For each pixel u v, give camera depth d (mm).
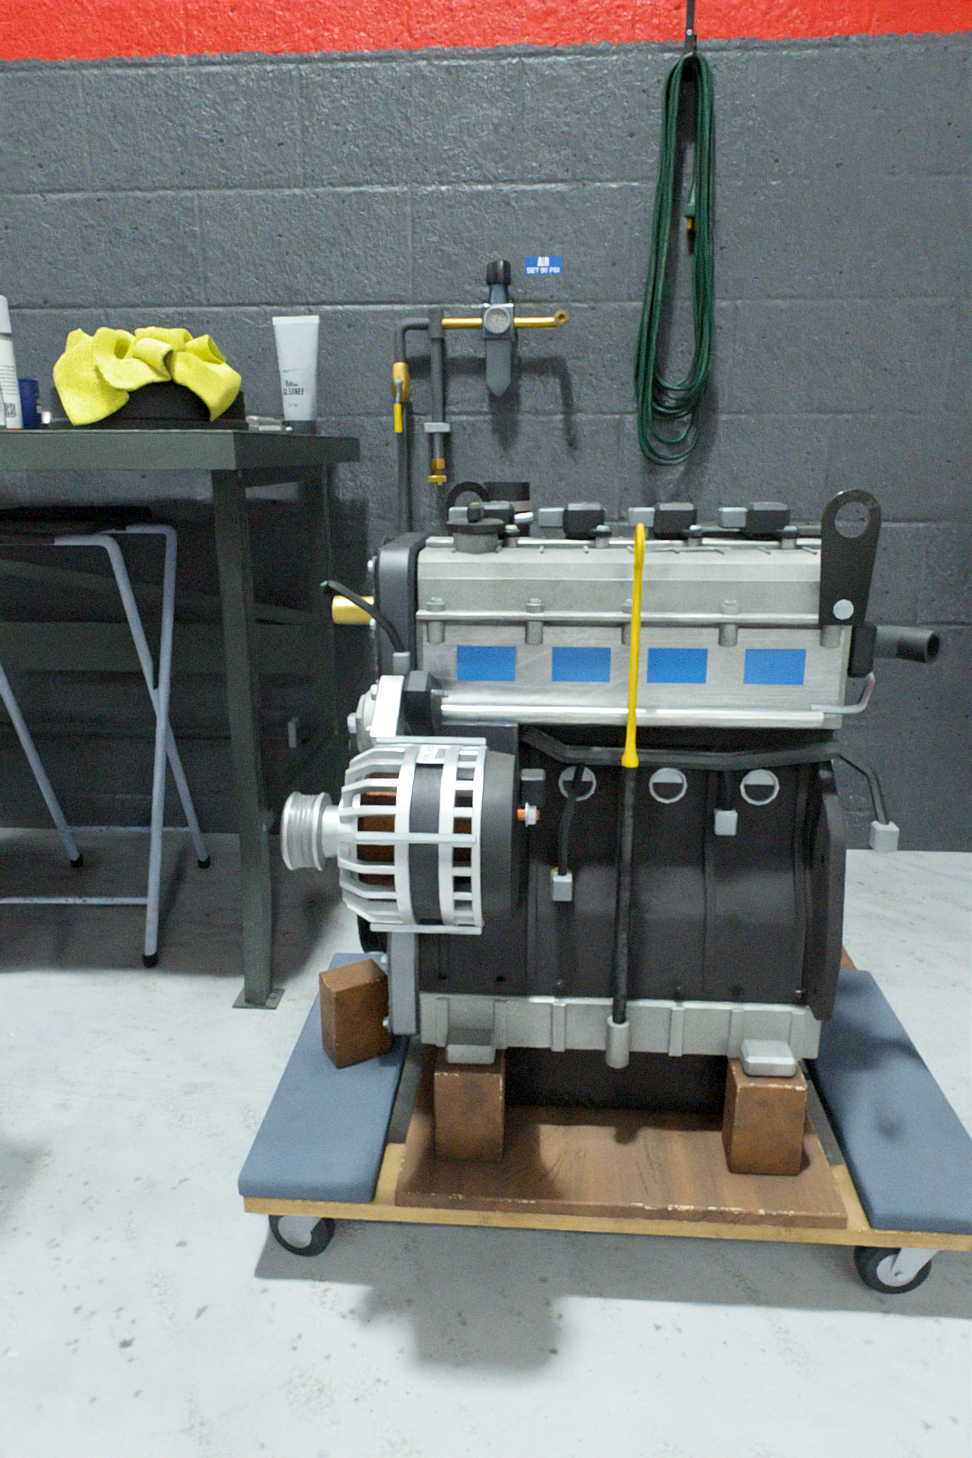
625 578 908
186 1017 1488
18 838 2173
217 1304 988
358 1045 1139
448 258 1832
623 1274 1024
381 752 750
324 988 1130
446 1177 977
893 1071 1130
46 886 1934
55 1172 1169
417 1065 1371
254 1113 1272
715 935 972
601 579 910
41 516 1496
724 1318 972
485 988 1000
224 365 1256
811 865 971
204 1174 1165
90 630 1972
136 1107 1284
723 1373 914
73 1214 1105
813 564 896
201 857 2000
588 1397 891
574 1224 956
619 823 986
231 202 1831
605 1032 997
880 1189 950
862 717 2023
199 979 1594
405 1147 1019
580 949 984
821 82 1710
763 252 1792
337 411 1924
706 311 1781
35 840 2162
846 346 1827
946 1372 915
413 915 735
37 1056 1393
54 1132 1238
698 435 1841
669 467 1910
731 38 1701
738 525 965
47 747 2171
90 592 2063
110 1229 1083
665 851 990
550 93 1743
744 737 952
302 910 1832
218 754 2147
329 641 1912
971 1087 1322
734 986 975
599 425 1897
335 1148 1007
